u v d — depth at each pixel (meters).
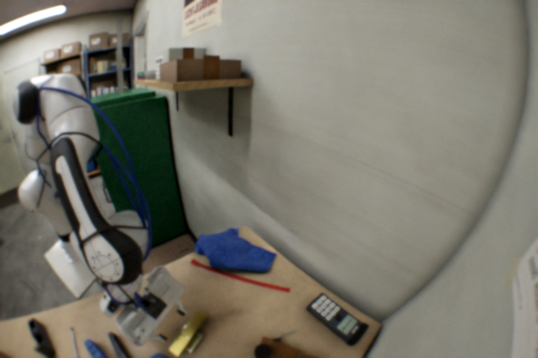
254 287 0.514
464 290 0.142
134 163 1.193
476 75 0.169
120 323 0.227
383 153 0.349
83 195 0.197
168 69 0.480
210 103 0.791
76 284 0.378
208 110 0.819
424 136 0.277
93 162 2.300
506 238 0.101
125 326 0.228
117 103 1.003
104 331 0.272
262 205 0.708
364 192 0.402
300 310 0.447
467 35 0.153
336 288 0.535
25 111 0.176
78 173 0.201
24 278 0.615
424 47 0.225
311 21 0.369
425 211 0.300
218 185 0.940
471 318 0.086
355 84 0.352
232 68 0.529
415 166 0.303
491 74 0.144
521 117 0.113
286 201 0.605
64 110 0.215
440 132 0.251
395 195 0.347
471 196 0.220
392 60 0.280
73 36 1.542
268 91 0.534
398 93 0.293
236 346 0.341
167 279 0.367
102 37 1.712
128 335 0.222
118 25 0.943
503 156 0.158
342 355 0.309
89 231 0.191
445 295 0.189
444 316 0.148
